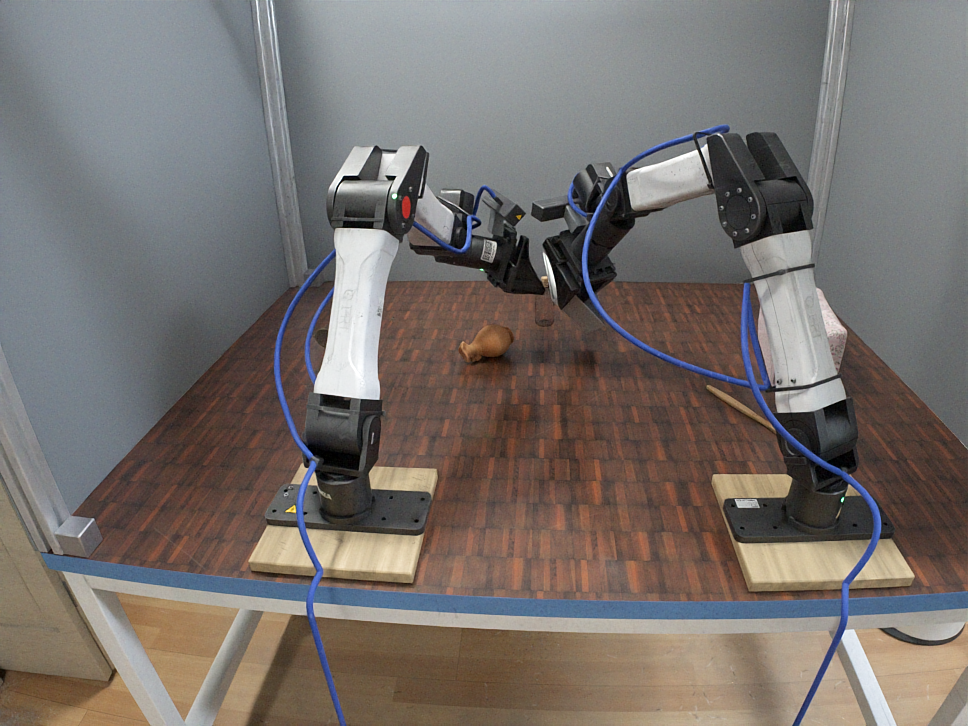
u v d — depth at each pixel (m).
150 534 0.740
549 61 1.290
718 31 1.227
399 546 0.700
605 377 1.078
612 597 0.643
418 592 0.659
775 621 0.652
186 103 1.032
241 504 0.795
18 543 1.071
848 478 0.631
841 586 0.624
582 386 1.052
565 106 1.331
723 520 0.742
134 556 0.704
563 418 0.965
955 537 0.679
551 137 1.364
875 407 0.955
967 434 0.839
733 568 0.670
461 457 0.881
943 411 0.903
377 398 0.729
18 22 0.630
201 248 1.115
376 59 1.317
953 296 0.879
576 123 1.346
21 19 0.634
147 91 0.914
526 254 1.053
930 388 0.942
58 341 0.750
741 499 0.734
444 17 1.266
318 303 1.436
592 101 1.321
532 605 0.652
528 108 1.340
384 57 1.313
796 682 1.258
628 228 0.933
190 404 1.033
